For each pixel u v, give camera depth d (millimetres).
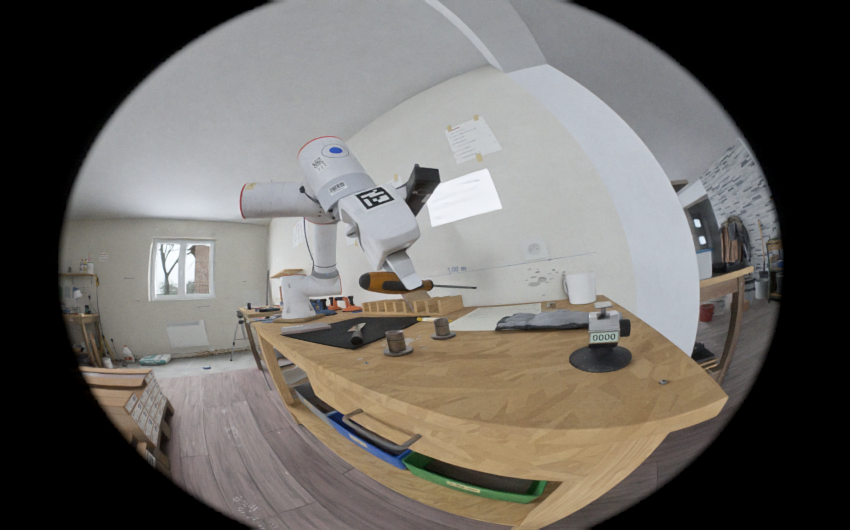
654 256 349
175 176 818
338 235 1289
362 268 1122
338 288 808
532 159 573
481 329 373
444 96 771
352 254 1182
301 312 700
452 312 647
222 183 1346
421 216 875
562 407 88
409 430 156
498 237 675
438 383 172
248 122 745
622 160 366
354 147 1255
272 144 1111
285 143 1159
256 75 344
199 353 1529
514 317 363
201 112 383
